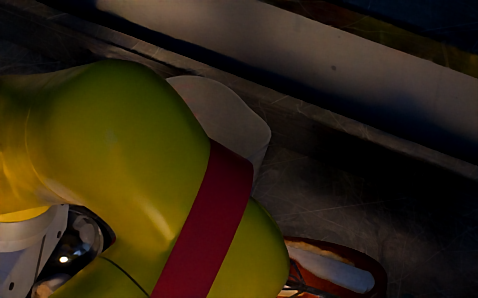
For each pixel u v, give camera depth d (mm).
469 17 597
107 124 618
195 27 1192
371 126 1148
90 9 1252
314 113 1157
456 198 1150
